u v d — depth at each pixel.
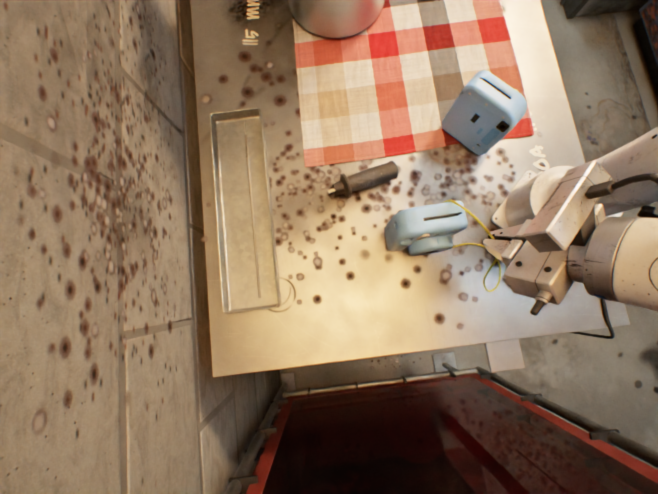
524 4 0.611
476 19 0.605
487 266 0.528
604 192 0.235
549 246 0.247
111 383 0.344
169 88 0.587
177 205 0.560
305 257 0.535
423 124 0.570
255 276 0.527
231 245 0.537
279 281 0.529
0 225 0.246
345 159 0.561
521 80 0.582
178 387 0.487
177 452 0.460
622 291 0.240
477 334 0.510
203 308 0.620
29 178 0.274
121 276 0.386
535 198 0.467
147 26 0.531
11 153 0.263
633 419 1.262
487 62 0.589
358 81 0.587
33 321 0.263
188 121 0.663
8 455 0.231
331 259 0.534
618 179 0.348
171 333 0.486
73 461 0.284
